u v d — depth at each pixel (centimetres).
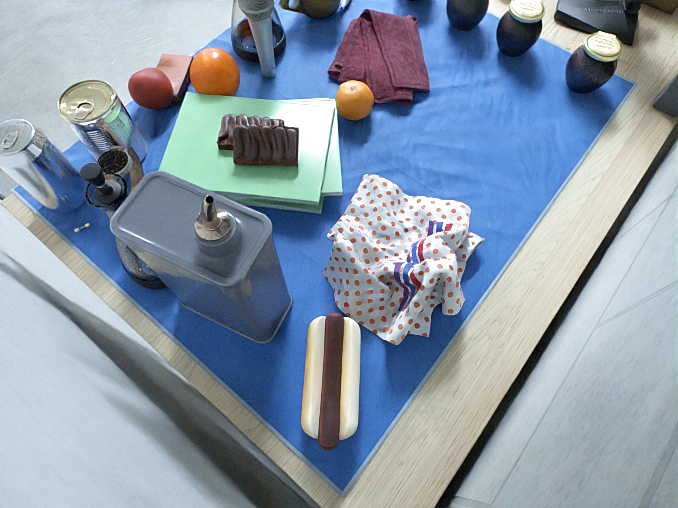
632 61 77.2
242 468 67.6
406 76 72.0
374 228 62.0
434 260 52.0
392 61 72.4
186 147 64.6
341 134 70.3
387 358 55.3
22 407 26.3
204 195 41.6
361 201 64.0
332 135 66.7
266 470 87.2
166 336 56.6
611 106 72.7
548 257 61.3
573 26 80.3
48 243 62.3
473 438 51.5
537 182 66.4
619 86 74.6
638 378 29.6
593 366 38.5
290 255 61.3
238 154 61.3
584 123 71.2
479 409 52.8
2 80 197.3
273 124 64.1
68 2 219.5
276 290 49.6
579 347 45.5
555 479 30.8
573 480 28.4
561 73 75.9
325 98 71.0
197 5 218.5
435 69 76.3
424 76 73.5
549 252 61.6
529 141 69.7
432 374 54.6
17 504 18.1
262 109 67.6
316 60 77.2
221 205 41.3
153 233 40.1
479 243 60.1
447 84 74.8
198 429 67.1
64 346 46.9
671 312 31.7
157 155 68.6
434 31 80.3
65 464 24.4
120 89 195.0
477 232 62.8
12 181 174.5
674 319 30.6
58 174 58.1
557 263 60.9
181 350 55.8
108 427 35.4
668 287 35.1
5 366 29.7
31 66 201.0
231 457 68.5
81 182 62.8
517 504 33.8
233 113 67.3
